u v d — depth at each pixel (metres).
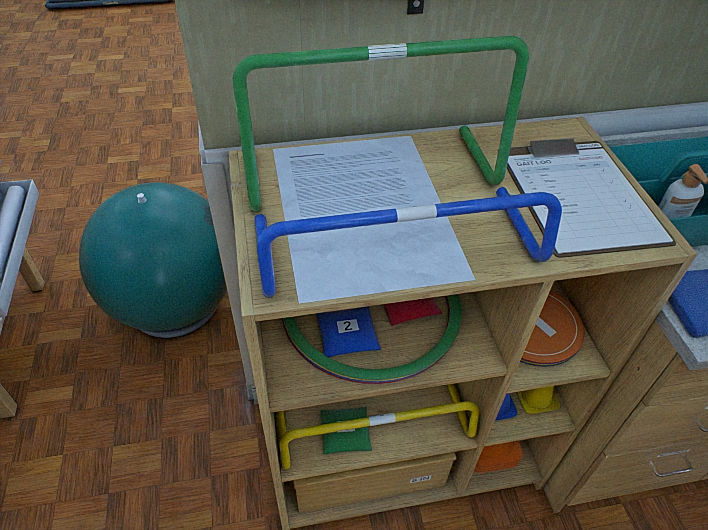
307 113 1.197
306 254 0.998
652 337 1.172
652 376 1.187
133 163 2.844
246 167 0.974
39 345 2.106
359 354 1.218
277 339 1.241
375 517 1.710
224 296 2.277
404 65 1.158
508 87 1.242
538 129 1.268
